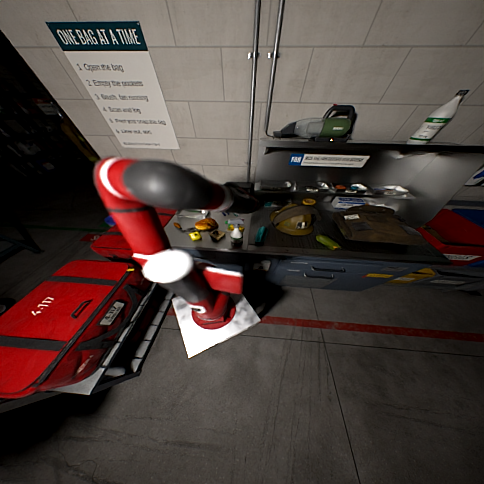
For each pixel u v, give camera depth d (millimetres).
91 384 723
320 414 927
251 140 968
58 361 580
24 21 651
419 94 746
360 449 833
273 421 904
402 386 1024
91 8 611
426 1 547
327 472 780
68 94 850
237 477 766
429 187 963
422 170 1014
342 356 1143
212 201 316
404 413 934
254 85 752
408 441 855
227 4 581
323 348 1180
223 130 942
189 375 1053
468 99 747
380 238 837
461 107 773
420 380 1048
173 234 965
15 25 662
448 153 885
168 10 602
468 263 1072
